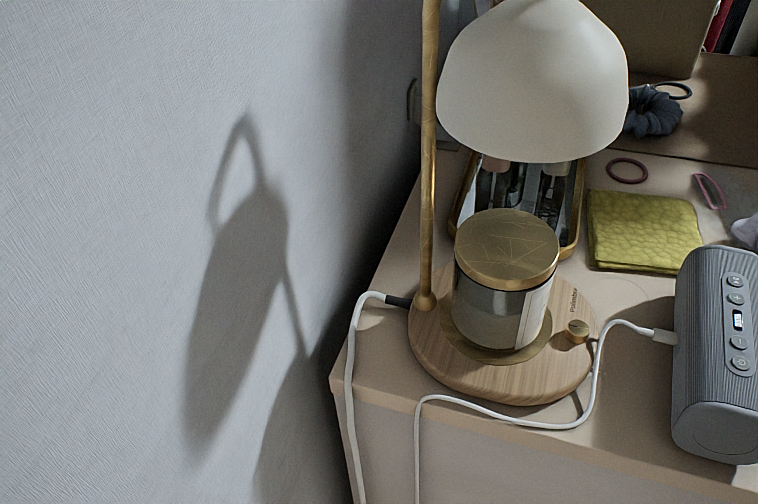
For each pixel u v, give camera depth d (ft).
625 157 2.319
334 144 1.636
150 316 0.978
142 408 1.007
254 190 1.240
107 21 0.764
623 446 1.492
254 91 1.159
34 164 0.699
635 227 2.014
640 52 2.668
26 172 0.691
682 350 1.522
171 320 1.039
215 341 1.206
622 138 2.391
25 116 0.675
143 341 0.973
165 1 0.862
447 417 1.611
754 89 2.605
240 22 1.063
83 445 0.881
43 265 0.742
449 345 1.662
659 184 2.197
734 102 2.540
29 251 0.717
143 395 1.002
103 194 0.818
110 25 0.770
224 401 1.299
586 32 1.037
